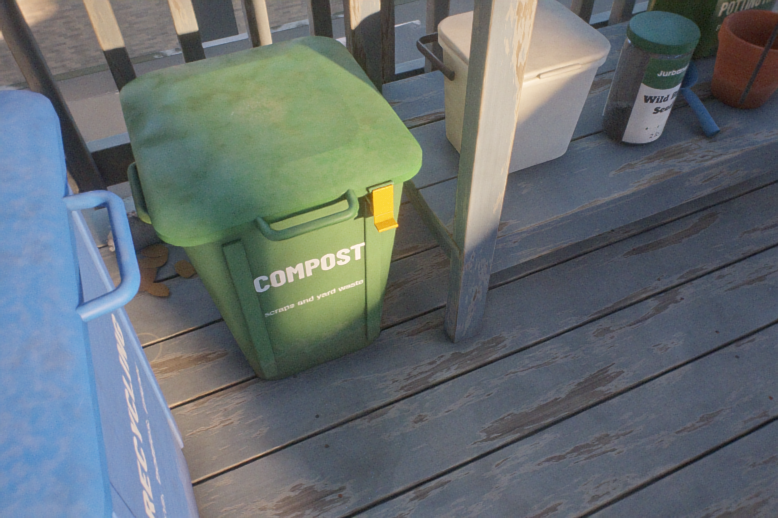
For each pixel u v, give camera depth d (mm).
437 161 1034
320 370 1044
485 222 865
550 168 1020
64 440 315
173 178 714
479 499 899
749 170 1106
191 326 1108
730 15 1092
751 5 1180
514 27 646
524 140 961
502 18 631
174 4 1003
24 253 398
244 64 870
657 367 1043
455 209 873
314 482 918
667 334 1087
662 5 1201
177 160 734
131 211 1241
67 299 383
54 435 316
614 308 1125
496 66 673
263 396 1012
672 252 1214
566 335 1088
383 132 769
